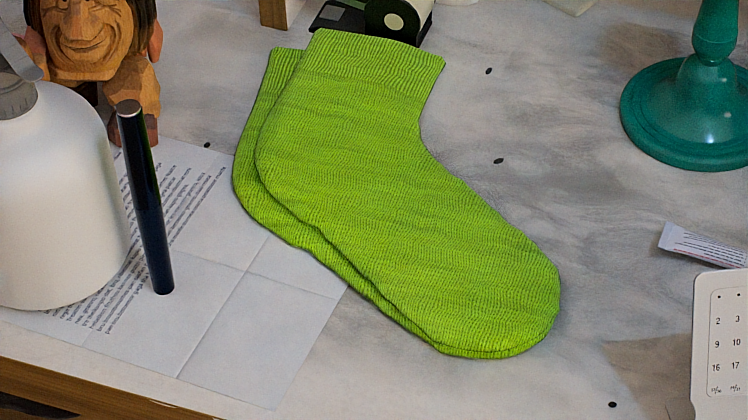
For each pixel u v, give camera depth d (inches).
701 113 35.83
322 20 39.67
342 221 33.97
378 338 32.31
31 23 35.67
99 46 34.69
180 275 33.68
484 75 38.36
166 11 40.52
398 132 36.14
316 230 34.17
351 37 38.69
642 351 31.90
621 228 34.44
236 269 33.77
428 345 32.15
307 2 40.68
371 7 38.34
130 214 35.08
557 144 36.46
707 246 33.22
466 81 38.22
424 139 36.72
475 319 31.86
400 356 31.95
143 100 35.95
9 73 29.71
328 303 33.00
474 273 32.78
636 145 36.31
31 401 49.96
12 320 32.86
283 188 34.76
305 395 31.28
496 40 39.35
